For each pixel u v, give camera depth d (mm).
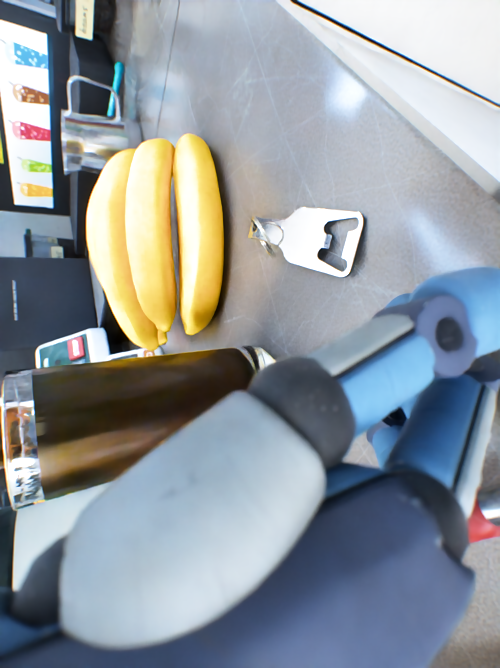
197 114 310
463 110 413
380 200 153
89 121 432
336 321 182
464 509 54
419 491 52
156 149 270
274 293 228
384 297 155
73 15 611
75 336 574
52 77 642
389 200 150
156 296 275
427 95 370
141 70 445
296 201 202
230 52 254
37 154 731
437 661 146
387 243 152
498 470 121
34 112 673
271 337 235
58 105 679
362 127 159
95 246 284
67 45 616
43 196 804
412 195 140
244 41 237
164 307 282
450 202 128
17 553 363
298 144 197
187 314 288
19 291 635
